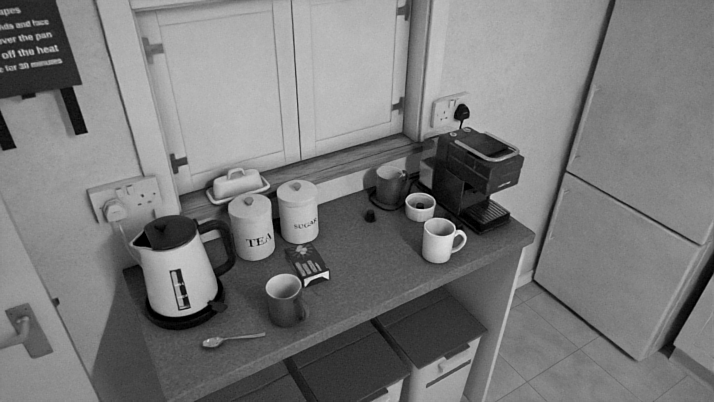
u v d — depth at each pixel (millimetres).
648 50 1713
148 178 1190
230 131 1352
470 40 1544
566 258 2307
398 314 1754
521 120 1884
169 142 1274
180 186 1352
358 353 1617
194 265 1097
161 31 1134
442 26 1441
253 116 1365
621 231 2015
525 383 2092
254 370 1088
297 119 1441
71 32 981
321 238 1415
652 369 2157
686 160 1714
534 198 2219
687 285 1916
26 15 887
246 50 1261
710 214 1699
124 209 1169
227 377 1053
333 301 1220
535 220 2323
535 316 2393
